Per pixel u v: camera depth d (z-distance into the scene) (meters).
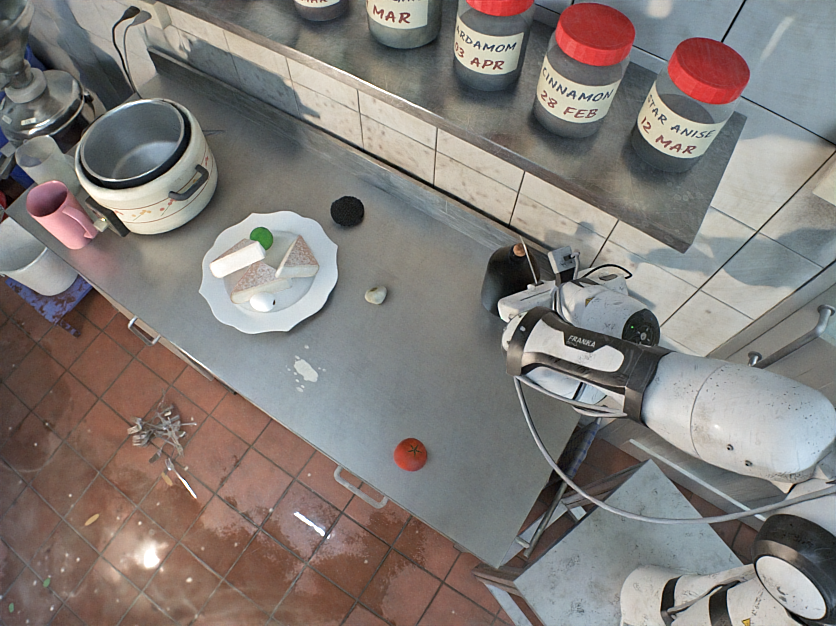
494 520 0.994
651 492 1.055
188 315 1.163
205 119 1.413
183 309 1.169
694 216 0.592
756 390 0.471
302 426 1.064
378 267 1.222
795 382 0.466
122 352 1.969
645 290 1.080
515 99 0.663
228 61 1.281
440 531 0.985
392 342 1.144
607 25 0.537
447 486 1.020
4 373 1.920
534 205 1.072
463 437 1.061
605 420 1.705
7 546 1.654
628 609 0.936
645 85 0.681
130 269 1.211
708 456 0.511
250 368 1.114
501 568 1.238
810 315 0.867
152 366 1.947
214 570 1.657
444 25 0.723
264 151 1.364
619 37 0.529
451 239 1.256
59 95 1.496
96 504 1.730
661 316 1.116
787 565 0.402
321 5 0.698
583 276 0.868
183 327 1.151
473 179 1.118
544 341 0.684
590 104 0.581
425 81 0.674
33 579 1.614
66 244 1.211
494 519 0.995
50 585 1.610
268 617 1.602
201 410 1.881
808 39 0.546
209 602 1.615
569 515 1.751
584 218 1.017
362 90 0.690
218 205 1.290
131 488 1.757
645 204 0.597
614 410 0.588
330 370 1.116
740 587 0.619
